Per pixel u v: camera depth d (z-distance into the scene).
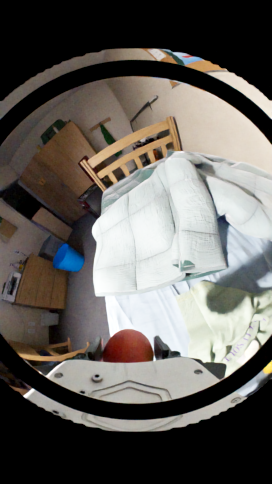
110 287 0.273
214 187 0.215
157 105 0.540
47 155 1.071
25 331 0.626
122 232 0.365
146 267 0.280
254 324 0.093
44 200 1.991
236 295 0.139
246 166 0.280
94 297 1.073
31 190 1.684
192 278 0.225
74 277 1.437
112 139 1.478
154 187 0.357
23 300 0.672
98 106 0.939
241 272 0.175
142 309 0.244
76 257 1.371
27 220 1.426
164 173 0.332
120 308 0.267
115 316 0.256
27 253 1.253
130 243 0.352
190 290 0.217
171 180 0.270
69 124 0.835
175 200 0.253
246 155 0.292
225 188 0.191
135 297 0.272
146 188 0.365
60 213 2.447
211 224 0.205
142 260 0.298
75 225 2.628
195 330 0.155
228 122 0.233
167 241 0.263
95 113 1.045
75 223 2.722
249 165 0.269
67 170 1.416
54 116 0.792
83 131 1.273
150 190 0.357
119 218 0.359
